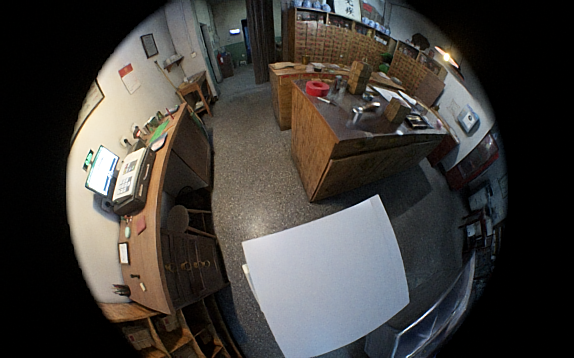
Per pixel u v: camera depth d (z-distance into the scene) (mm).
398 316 371
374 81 1264
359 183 1318
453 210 1278
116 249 317
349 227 485
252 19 1044
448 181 1468
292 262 438
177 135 836
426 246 1123
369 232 472
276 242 468
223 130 1945
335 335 298
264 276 417
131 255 358
